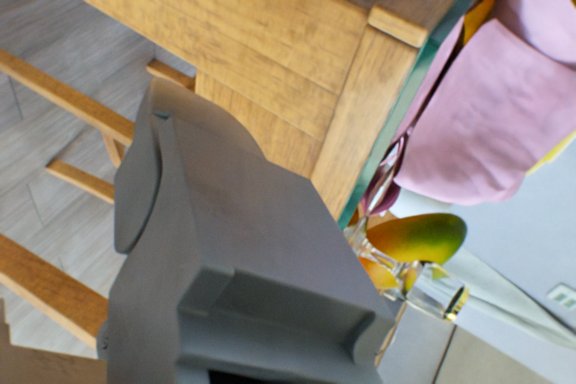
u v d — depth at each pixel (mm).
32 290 727
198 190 57
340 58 183
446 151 306
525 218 1657
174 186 60
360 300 58
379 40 161
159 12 215
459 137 308
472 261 1900
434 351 6073
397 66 164
